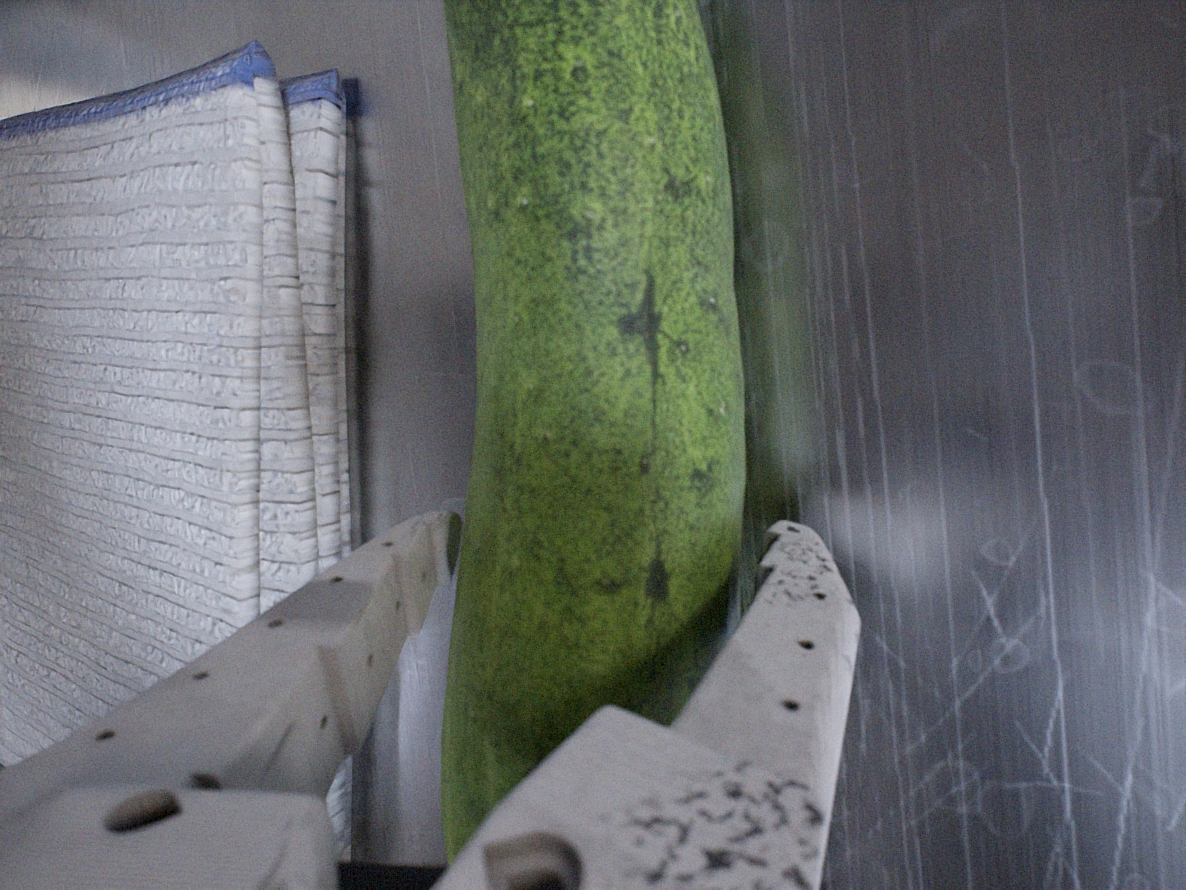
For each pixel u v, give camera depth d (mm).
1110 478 98
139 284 171
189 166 160
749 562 124
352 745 88
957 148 103
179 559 175
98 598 198
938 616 111
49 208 191
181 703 73
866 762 118
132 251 172
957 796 112
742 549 125
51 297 193
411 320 156
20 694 222
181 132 162
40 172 194
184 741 67
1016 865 109
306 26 162
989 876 111
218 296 157
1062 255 99
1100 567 100
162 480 175
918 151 106
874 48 107
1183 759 97
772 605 86
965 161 103
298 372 157
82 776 62
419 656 164
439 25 145
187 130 161
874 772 117
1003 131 101
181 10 183
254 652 81
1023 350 102
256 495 163
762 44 115
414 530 107
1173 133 92
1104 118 95
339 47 158
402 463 161
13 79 225
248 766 67
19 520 217
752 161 118
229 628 167
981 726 109
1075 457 100
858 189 110
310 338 158
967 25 101
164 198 164
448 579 113
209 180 156
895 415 111
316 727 81
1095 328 98
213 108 155
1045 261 100
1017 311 102
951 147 104
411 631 105
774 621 83
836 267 113
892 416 111
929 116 105
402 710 168
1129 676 100
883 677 115
